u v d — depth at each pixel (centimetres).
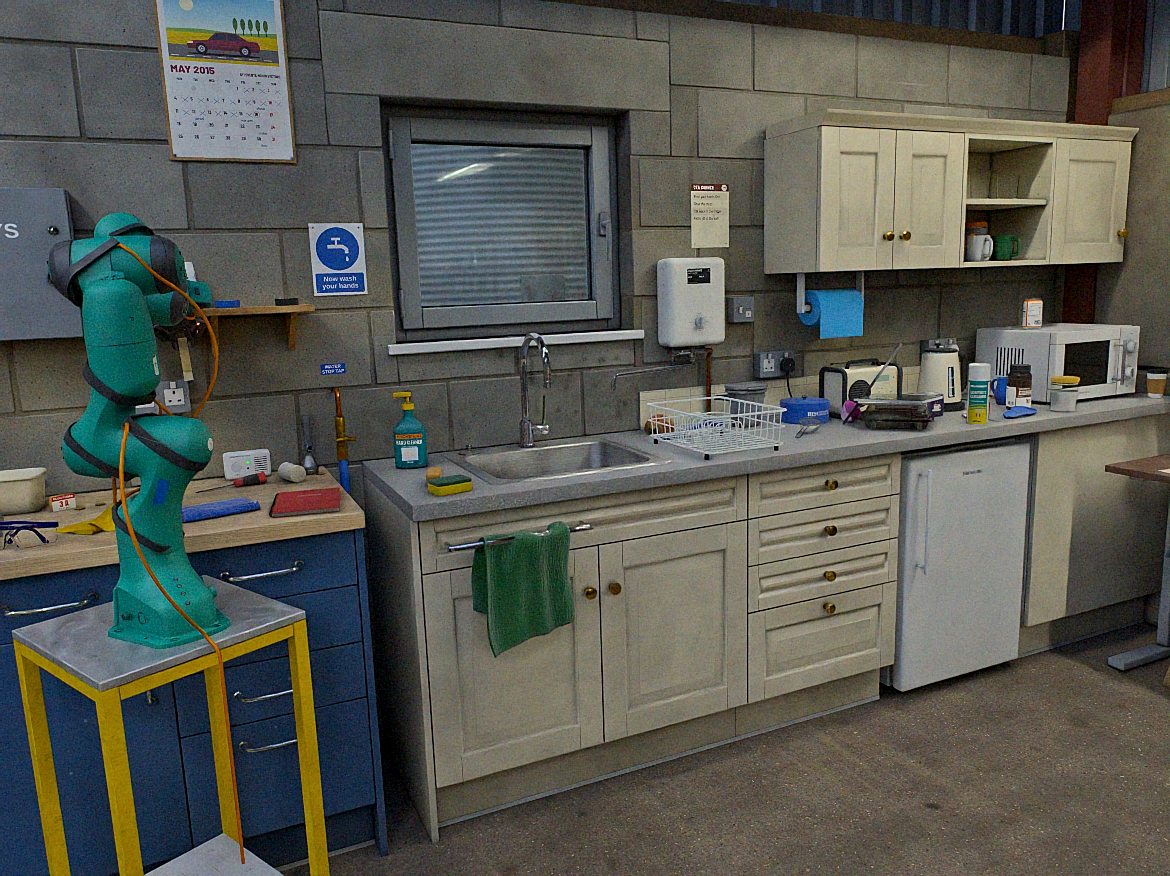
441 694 221.6
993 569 300.9
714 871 213.1
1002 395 325.9
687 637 251.3
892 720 281.7
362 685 213.7
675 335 289.3
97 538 188.1
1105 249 341.0
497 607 214.3
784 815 234.2
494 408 277.1
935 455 283.7
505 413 278.9
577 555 232.1
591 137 285.5
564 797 245.7
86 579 184.8
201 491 228.2
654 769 258.1
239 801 205.3
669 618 247.7
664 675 249.9
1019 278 366.2
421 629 216.8
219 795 198.7
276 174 240.6
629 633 243.5
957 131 300.6
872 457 270.5
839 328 302.3
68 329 217.5
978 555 296.7
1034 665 317.1
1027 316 331.5
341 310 253.5
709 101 293.1
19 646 162.1
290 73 238.3
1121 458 321.4
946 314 351.9
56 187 219.7
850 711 288.3
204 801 201.9
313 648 207.3
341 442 253.4
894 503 277.2
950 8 355.7
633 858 218.9
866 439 270.0
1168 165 329.8
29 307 213.4
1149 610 350.2
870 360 313.9
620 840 226.1
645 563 241.8
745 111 299.4
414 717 230.3
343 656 210.6
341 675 211.1
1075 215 331.3
